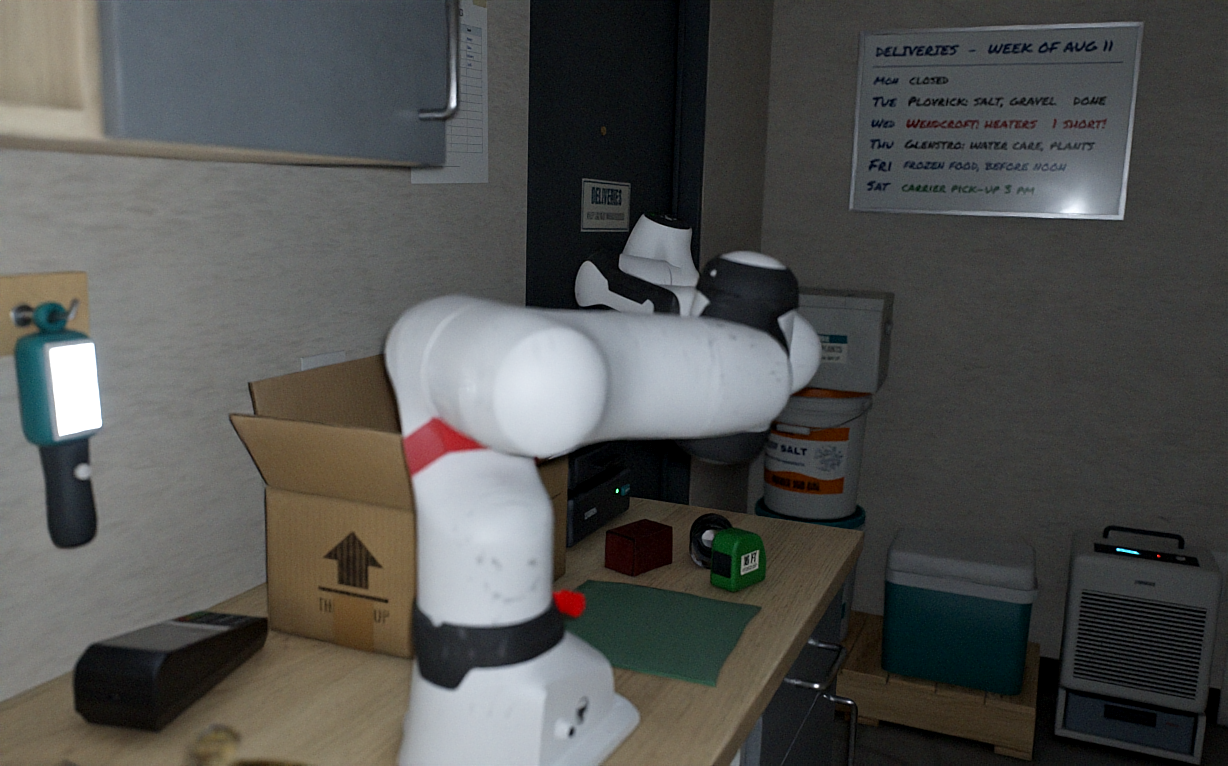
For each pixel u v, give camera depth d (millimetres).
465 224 1628
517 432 730
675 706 990
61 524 918
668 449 2760
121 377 1056
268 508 1110
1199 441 2806
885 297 2789
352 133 912
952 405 3050
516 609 821
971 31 2875
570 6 2044
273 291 1247
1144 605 2614
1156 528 2878
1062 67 2800
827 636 1484
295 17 833
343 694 994
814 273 3157
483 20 1616
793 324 1052
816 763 1497
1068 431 2934
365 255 1403
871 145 3026
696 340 892
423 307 862
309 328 1313
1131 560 2629
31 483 973
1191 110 2706
